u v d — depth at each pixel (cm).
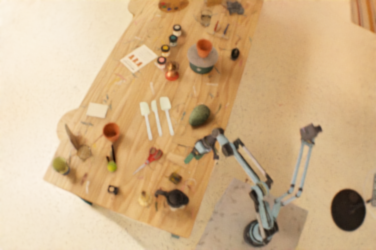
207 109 180.3
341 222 234.8
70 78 283.4
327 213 240.4
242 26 222.2
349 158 263.9
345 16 352.8
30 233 218.5
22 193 232.2
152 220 158.8
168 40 211.4
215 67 203.3
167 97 189.4
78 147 173.7
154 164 172.3
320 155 263.6
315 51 317.7
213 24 221.0
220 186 247.1
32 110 266.4
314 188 249.9
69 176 165.8
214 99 192.6
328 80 301.3
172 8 225.8
